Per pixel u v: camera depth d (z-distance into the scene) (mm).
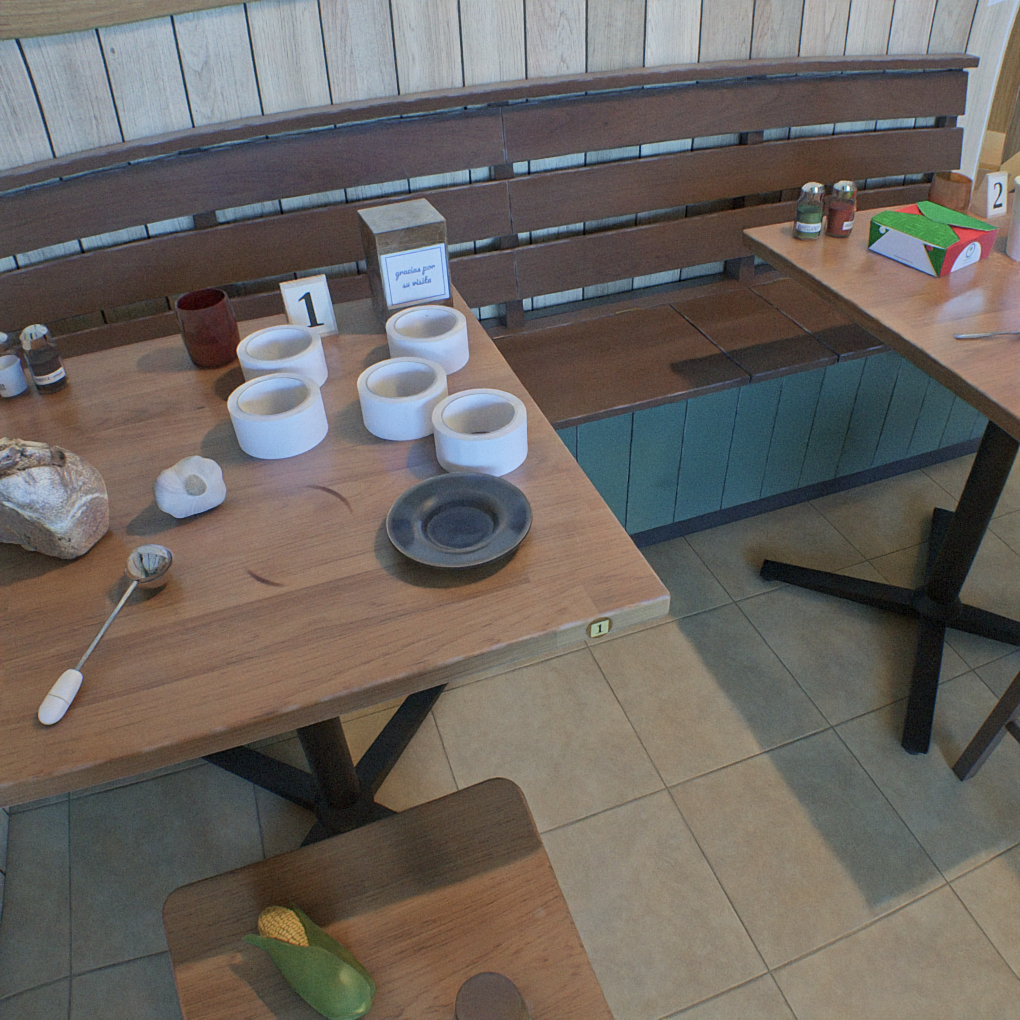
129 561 716
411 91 1455
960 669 1549
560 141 1558
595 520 793
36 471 717
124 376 1039
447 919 780
